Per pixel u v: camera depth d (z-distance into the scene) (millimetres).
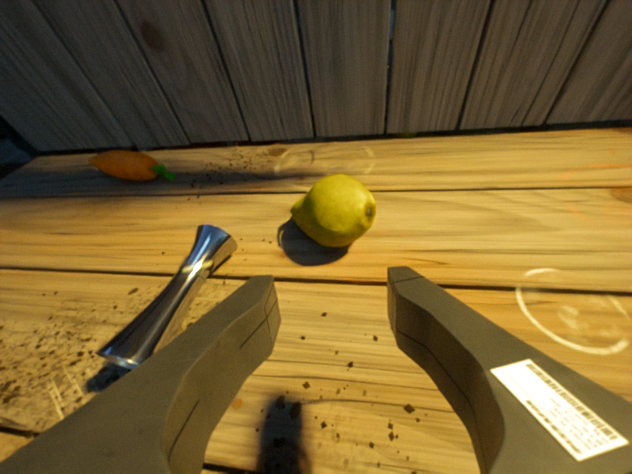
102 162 355
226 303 93
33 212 353
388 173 321
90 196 372
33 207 362
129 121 417
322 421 153
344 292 212
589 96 315
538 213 247
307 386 166
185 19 307
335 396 161
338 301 207
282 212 291
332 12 286
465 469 132
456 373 70
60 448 50
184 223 298
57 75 375
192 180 364
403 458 138
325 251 245
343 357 177
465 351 65
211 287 231
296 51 317
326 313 200
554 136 336
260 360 96
